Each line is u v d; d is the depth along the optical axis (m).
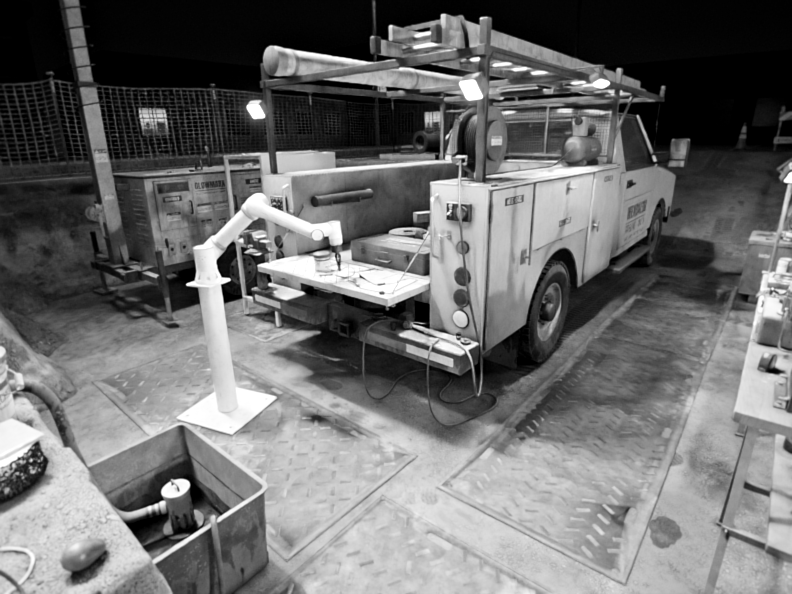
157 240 4.655
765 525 2.033
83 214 5.764
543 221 2.990
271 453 2.615
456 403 3.085
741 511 2.119
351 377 3.456
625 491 2.266
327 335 4.219
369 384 3.352
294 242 3.578
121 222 4.746
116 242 4.746
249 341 4.123
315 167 4.340
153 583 0.958
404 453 2.594
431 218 2.607
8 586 0.885
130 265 4.812
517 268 2.816
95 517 1.059
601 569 1.850
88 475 1.215
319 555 1.954
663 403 3.009
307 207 3.572
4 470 1.099
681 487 2.285
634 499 2.208
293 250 3.612
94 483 1.880
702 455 2.510
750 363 1.710
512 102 5.704
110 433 2.825
